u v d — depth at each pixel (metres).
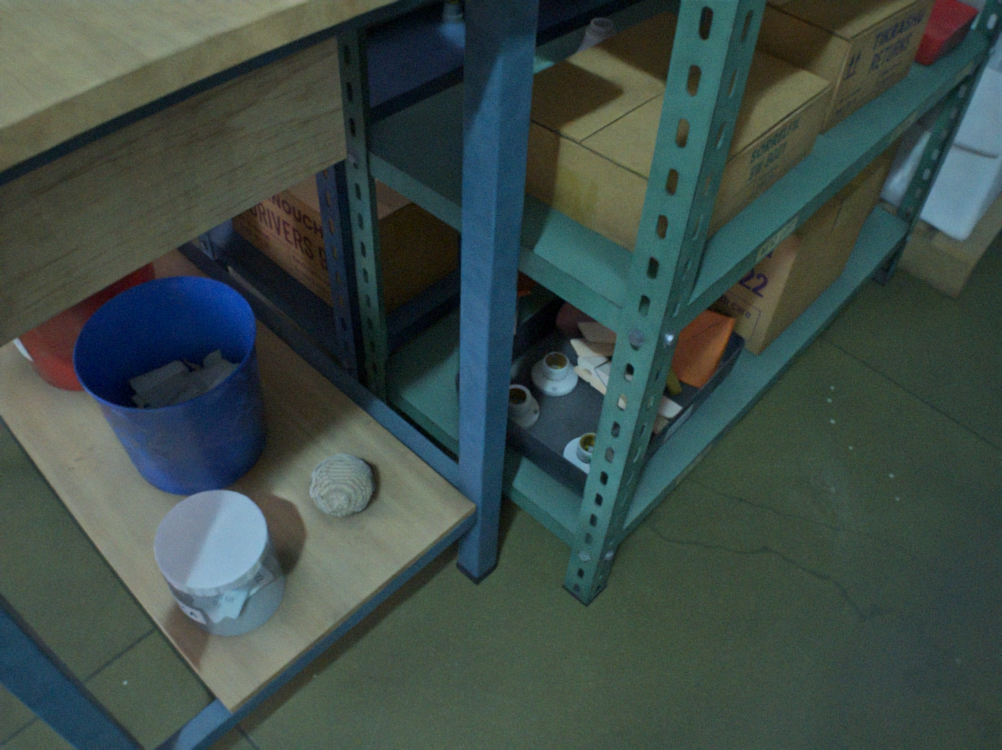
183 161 0.460
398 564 0.864
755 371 1.147
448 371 1.125
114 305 0.870
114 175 0.431
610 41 0.841
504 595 1.041
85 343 0.835
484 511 0.930
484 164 0.596
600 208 0.741
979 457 1.210
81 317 0.901
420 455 0.973
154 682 0.940
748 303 1.128
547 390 1.095
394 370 1.123
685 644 1.003
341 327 1.103
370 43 0.994
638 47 0.835
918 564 1.083
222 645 0.794
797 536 1.110
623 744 0.918
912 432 1.239
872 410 1.266
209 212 0.495
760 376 1.141
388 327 1.176
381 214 1.072
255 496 0.912
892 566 1.081
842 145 0.887
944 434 1.238
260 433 0.926
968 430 1.245
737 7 0.469
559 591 1.047
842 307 1.272
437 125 0.872
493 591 1.044
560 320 1.145
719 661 0.989
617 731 0.928
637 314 0.681
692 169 0.561
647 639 1.007
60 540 1.058
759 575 1.069
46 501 1.097
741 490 1.159
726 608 1.037
